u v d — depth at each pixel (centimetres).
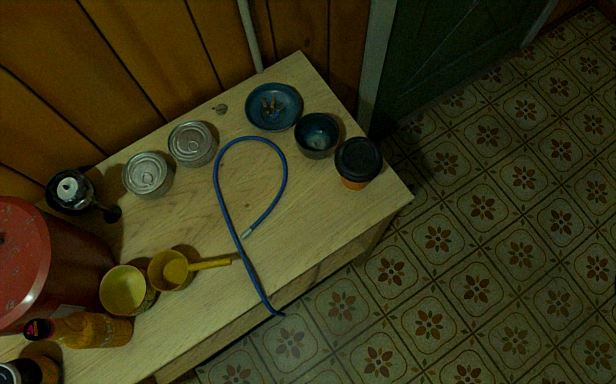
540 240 153.1
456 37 135.0
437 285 148.4
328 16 85.1
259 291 67.4
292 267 70.2
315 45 90.7
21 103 57.5
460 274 149.5
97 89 64.8
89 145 74.5
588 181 160.7
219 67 78.3
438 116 171.8
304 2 77.1
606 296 145.2
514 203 158.3
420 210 158.0
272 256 70.9
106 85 65.3
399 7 98.2
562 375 136.5
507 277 148.8
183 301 68.7
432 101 173.7
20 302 48.8
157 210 74.2
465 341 141.6
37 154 67.8
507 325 143.0
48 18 49.8
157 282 67.2
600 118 170.4
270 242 71.8
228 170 76.6
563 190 159.6
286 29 80.5
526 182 161.1
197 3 62.8
